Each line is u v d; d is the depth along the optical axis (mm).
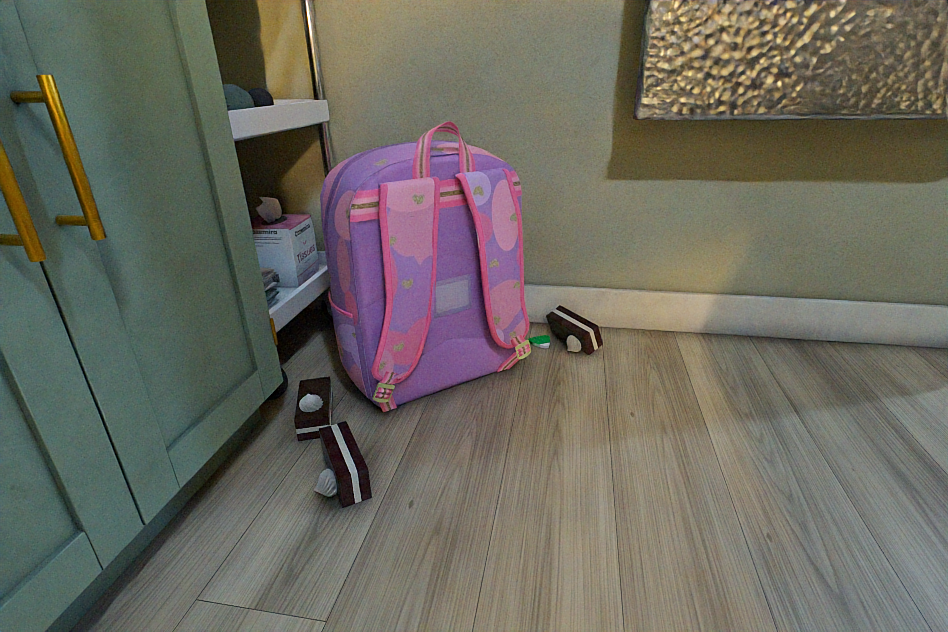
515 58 989
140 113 541
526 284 1174
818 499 700
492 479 744
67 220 449
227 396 702
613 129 1011
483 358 966
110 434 520
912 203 974
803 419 858
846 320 1073
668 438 820
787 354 1051
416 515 686
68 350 470
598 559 620
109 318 510
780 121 956
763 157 986
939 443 799
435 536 654
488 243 845
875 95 837
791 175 990
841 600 568
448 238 834
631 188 1051
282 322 923
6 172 373
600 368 1014
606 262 1125
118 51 511
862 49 814
